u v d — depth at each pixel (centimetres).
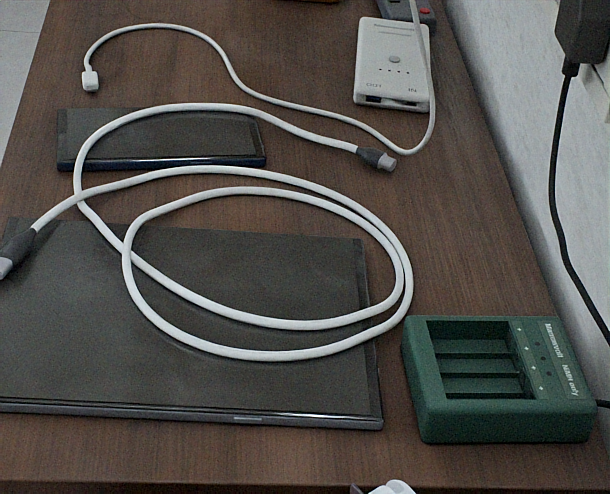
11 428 57.1
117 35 93.7
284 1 102.4
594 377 65.9
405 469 57.4
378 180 79.4
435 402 57.7
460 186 79.7
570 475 58.1
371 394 60.3
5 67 251.7
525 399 60.5
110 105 84.3
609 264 64.1
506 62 87.3
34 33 266.5
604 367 64.3
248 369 60.9
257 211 74.8
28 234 66.9
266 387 59.9
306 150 81.7
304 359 61.8
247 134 80.9
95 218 69.8
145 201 74.5
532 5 80.8
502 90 88.2
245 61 92.1
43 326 62.1
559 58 74.2
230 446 57.5
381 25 96.4
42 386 58.4
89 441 56.9
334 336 63.8
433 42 98.4
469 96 90.9
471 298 69.4
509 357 63.1
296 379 60.6
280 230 73.3
